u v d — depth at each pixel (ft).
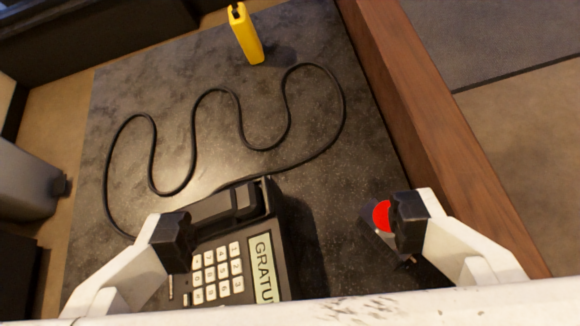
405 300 0.245
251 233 1.495
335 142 1.843
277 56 2.254
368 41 1.662
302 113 1.987
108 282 0.320
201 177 1.950
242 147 1.978
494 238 1.027
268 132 1.983
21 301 4.781
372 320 0.233
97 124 2.378
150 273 0.366
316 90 2.041
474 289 0.248
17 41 6.738
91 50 7.284
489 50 5.281
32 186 5.596
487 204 1.077
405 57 1.426
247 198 1.456
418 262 1.466
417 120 1.276
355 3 1.704
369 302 0.247
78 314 0.290
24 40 6.751
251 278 1.409
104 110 2.428
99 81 2.600
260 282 1.379
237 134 2.031
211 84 2.283
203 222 1.494
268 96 2.111
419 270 1.450
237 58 2.339
